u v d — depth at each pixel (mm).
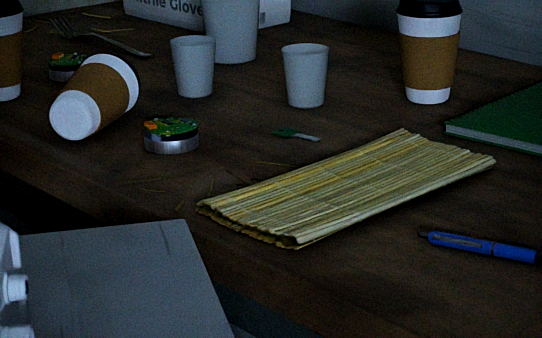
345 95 1239
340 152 1067
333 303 790
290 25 1552
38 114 1196
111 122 1141
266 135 1117
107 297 764
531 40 1349
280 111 1189
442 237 857
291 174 981
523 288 795
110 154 1074
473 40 1416
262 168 1031
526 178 994
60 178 1053
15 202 1194
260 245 872
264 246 871
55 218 1133
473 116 1122
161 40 1487
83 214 1087
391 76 1306
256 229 885
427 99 1196
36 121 1174
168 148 1069
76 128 1093
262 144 1093
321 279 815
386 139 1057
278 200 937
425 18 1158
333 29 1525
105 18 1615
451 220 910
